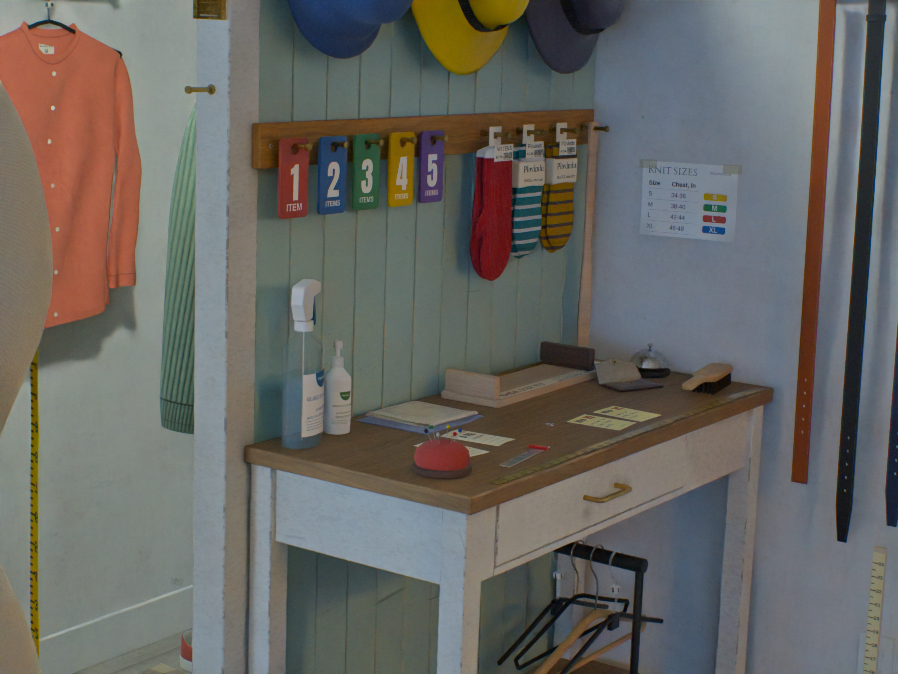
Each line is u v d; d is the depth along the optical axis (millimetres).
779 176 3248
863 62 3122
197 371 2684
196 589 2750
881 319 3167
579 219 3476
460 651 2514
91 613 4021
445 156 3061
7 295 1223
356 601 3022
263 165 2626
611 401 3108
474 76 3101
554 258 3416
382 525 2582
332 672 2992
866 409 3207
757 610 3398
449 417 2900
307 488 2661
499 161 3077
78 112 3682
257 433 2739
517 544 2621
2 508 3753
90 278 3779
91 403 3930
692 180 3356
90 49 3686
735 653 3343
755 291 3309
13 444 3754
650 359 3325
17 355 1263
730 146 3299
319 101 2753
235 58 2570
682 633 3506
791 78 3208
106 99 3741
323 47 2659
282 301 2745
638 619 3175
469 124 3065
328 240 2820
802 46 3187
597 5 3132
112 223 3805
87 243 3765
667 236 3405
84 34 3674
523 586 3491
